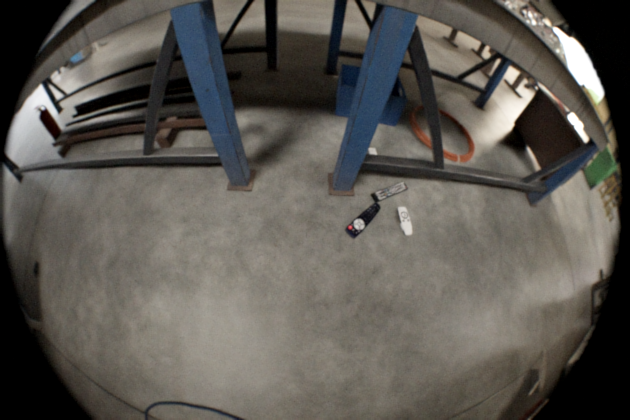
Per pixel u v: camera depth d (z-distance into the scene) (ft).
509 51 0.979
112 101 3.742
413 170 2.668
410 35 1.141
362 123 1.957
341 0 3.195
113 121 3.234
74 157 2.324
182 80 3.891
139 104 3.503
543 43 0.708
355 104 1.878
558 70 0.833
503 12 0.708
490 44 1.004
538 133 3.828
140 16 0.845
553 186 2.682
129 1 0.688
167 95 3.778
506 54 1.016
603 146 1.152
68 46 0.682
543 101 3.356
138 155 2.400
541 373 1.283
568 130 2.619
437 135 2.089
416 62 1.384
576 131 2.795
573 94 0.922
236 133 2.278
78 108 3.721
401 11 0.991
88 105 3.586
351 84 4.243
